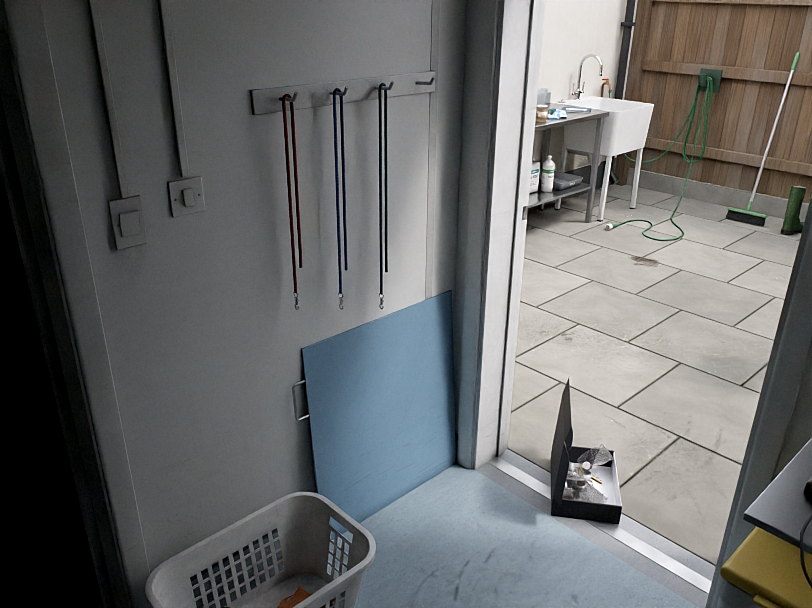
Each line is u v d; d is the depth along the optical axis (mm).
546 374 3406
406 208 2223
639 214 5779
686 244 5122
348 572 1900
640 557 2323
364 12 1880
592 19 5632
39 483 2638
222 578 2054
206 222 1747
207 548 2000
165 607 1905
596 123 5361
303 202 1935
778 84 5457
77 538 2380
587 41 5677
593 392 3259
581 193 6327
